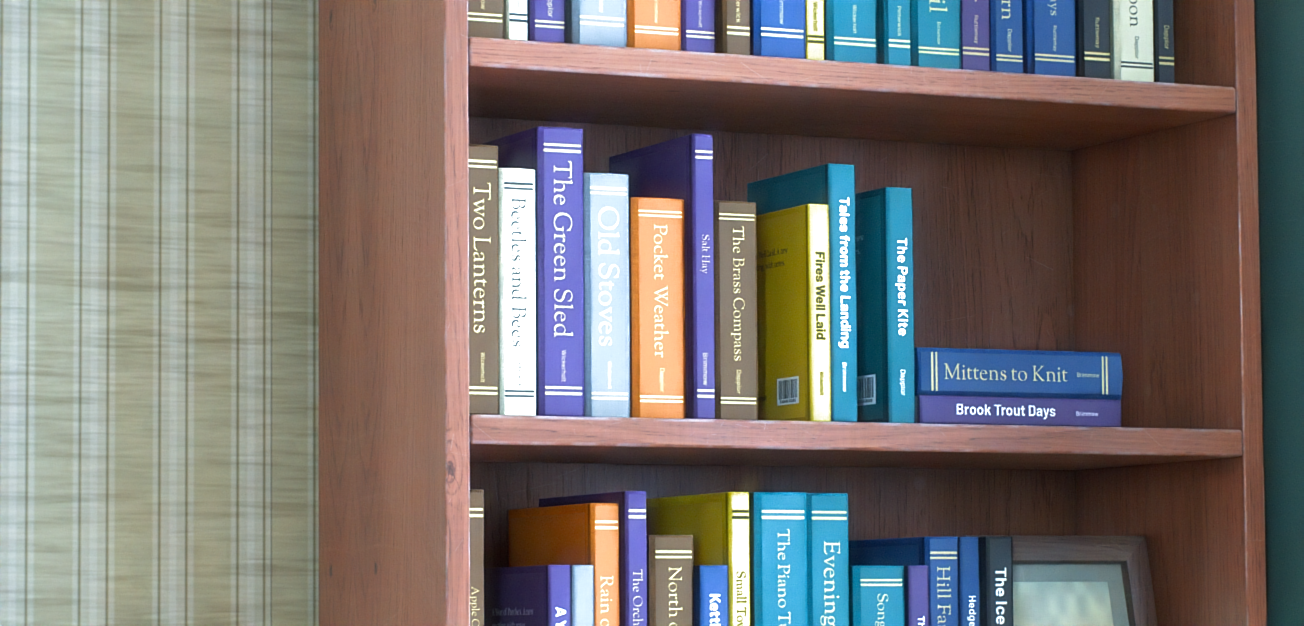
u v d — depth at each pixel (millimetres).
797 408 2935
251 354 3014
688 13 2903
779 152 3189
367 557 2898
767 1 2921
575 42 2856
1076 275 3299
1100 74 3055
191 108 3008
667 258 2879
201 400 2993
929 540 2962
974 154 3270
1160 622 3162
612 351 2855
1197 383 3122
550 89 2916
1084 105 3026
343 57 2976
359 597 2911
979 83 2978
